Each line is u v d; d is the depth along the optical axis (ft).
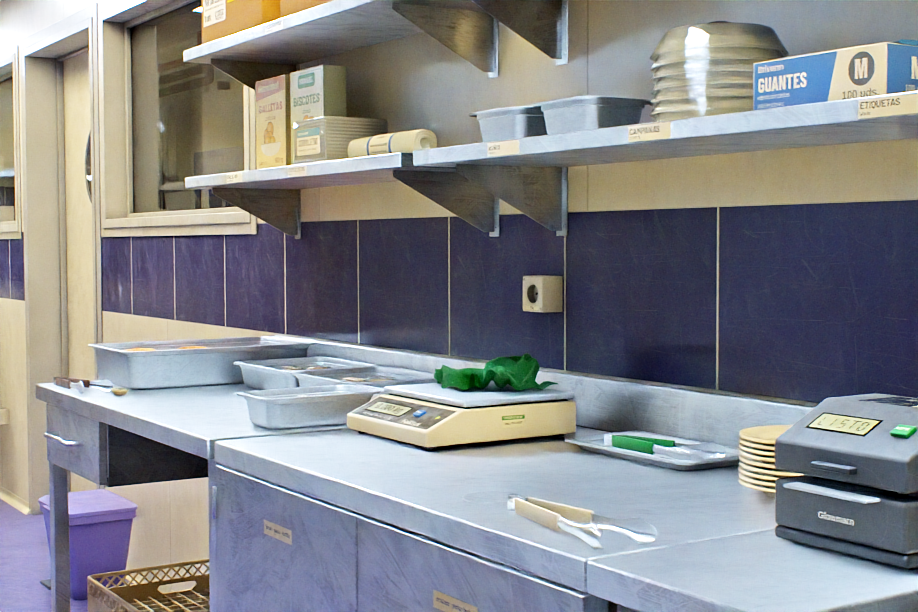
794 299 7.301
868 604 4.476
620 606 5.159
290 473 7.249
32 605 15.435
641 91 8.326
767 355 7.483
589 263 8.814
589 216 8.801
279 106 11.631
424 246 10.584
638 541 5.324
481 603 5.683
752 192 7.546
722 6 7.706
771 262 7.438
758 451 6.182
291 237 12.629
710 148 7.259
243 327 13.642
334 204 11.867
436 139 9.405
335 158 10.169
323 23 10.076
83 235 19.938
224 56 11.824
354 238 11.568
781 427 6.614
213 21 11.655
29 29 20.101
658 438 7.864
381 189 11.143
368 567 6.527
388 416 8.159
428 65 10.457
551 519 5.545
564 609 5.186
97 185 17.469
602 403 8.540
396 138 9.498
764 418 7.344
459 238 10.147
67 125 20.467
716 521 5.746
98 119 17.380
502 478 6.817
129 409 9.731
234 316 13.830
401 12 9.236
